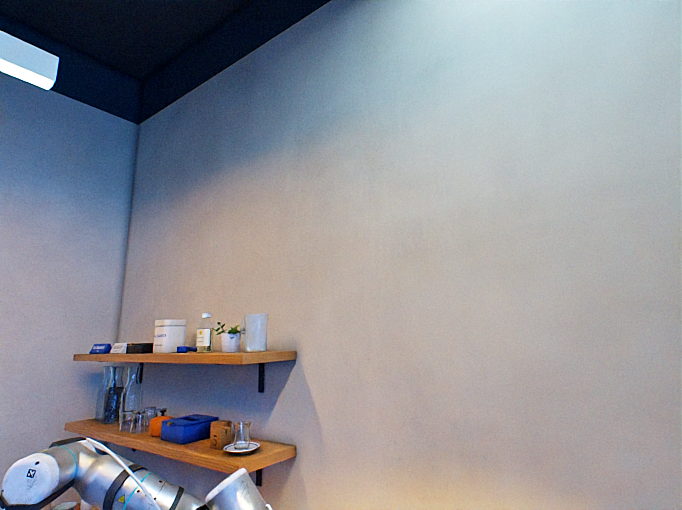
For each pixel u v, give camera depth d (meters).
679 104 0.892
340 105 1.509
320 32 1.644
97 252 2.223
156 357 1.534
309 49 1.667
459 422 1.059
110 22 2.110
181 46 2.291
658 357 0.842
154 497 0.922
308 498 1.304
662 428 0.820
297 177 1.584
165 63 2.426
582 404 0.906
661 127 0.904
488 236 1.094
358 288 1.322
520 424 0.973
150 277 2.133
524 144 1.077
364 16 1.510
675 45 0.914
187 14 2.070
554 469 0.918
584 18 1.040
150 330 2.046
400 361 1.189
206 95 2.098
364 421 1.228
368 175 1.375
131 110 2.506
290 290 1.506
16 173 1.988
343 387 1.294
